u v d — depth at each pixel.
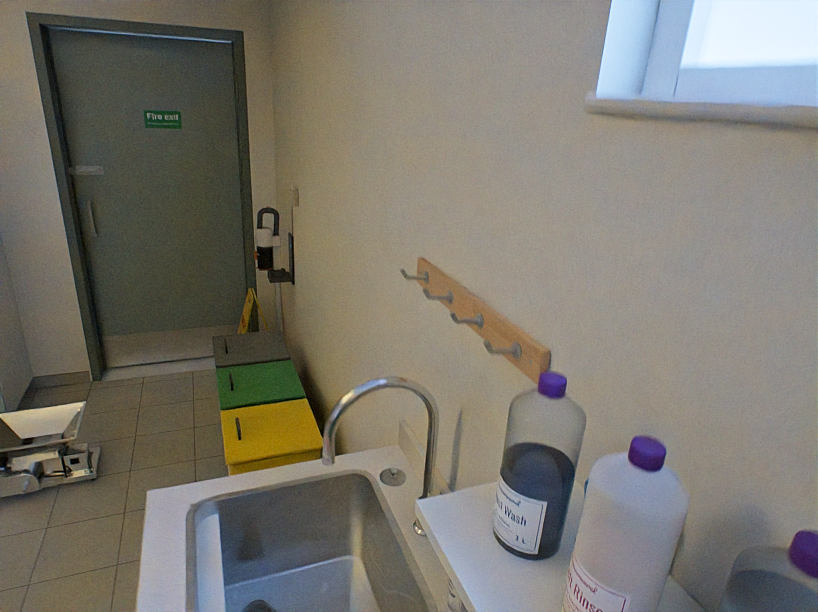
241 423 2.092
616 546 0.478
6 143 2.833
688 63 0.641
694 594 0.597
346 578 1.372
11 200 2.931
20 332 3.138
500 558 0.634
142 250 3.394
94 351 3.365
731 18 0.602
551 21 0.745
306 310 2.748
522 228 0.854
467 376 1.082
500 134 0.891
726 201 0.522
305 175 2.474
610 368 0.693
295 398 2.303
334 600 1.311
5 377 2.848
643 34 0.668
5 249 3.003
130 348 3.584
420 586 1.053
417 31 1.169
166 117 3.178
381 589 1.281
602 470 0.497
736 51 0.600
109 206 3.240
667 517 0.457
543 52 0.767
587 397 0.740
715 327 0.545
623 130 0.638
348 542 1.423
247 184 3.331
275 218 2.883
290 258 2.993
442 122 1.091
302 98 2.390
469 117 0.985
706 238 0.546
